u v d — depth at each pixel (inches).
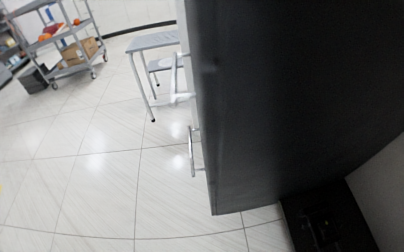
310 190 18.79
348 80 4.68
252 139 6.68
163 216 23.74
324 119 6.36
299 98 5.14
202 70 4.06
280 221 21.79
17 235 19.18
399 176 11.44
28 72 50.19
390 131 9.49
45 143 35.26
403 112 7.38
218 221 22.86
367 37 3.38
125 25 88.79
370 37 3.37
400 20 2.87
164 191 26.65
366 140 9.61
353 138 8.70
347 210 16.03
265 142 7.04
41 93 55.08
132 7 81.27
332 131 7.36
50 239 19.75
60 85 56.93
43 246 18.74
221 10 2.93
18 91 61.78
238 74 4.18
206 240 21.04
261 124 5.97
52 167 30.08
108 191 26.63
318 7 2.84
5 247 17.29
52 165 30.46
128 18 85.90
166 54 62.78
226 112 5.24
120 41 84.06
